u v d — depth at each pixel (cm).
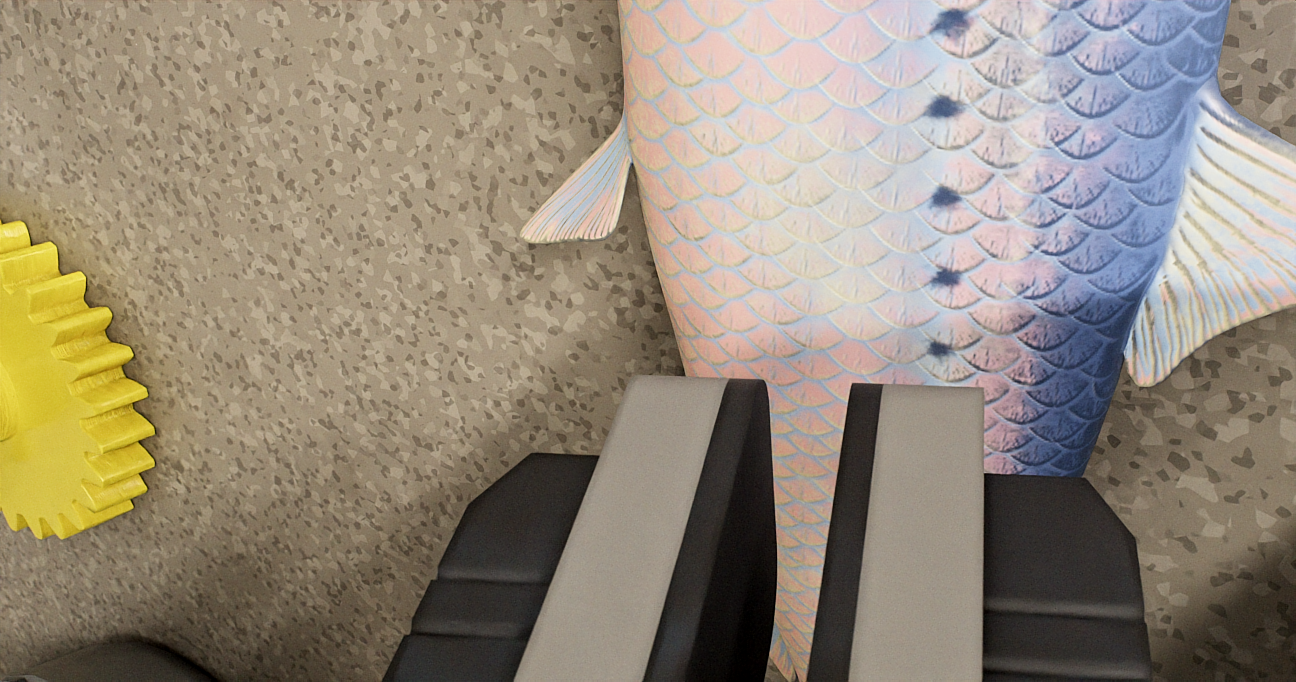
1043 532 7.4
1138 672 6.5
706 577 6.7
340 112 19.9
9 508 28.0
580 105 17.4
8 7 23.6
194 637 27.8
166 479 26.2
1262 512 14.3
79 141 23.9
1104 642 6.7
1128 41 11.1
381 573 23.4
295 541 24.5
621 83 17.0
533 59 17.6
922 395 7.8
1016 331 12.7
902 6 11.2
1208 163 11.7
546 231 14.7
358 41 19.2
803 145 12.2
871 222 12.4
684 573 6.7
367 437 22.3
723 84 12.2
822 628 6.3
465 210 19.2
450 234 19.6
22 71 24.1
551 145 17.9
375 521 23.0
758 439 8.2
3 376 26.0
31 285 24.6
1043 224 12.0
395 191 19.9
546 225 14.7
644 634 6.4
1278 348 13.6
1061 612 6.9
